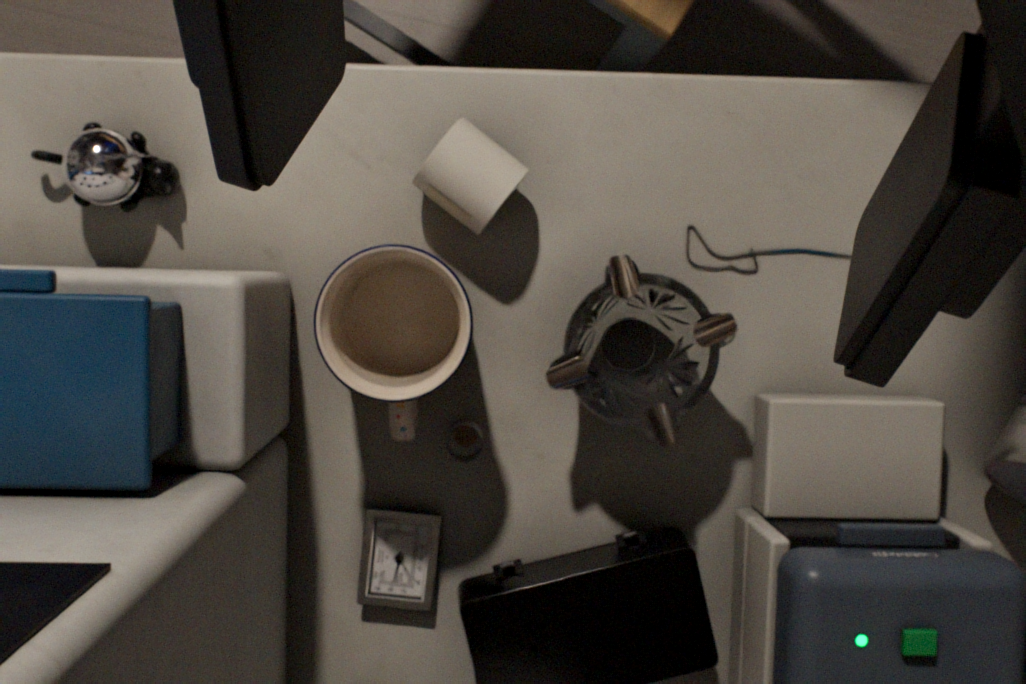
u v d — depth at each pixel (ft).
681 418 2.156
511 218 2.111
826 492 2.066
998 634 1.775
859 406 2.054
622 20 2.277
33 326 1.446
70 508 1.416
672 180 2.117
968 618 1.771
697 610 2.052
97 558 1.183
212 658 1.490
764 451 2.077
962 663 1.777
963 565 1.790
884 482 2.068
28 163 2.067
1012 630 1.775
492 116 2.093
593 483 2.160
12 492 1.503
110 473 1.466
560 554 2.170
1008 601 1.771
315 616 2.161
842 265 2.143
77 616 1.010
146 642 1.174
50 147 2.066
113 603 1.082
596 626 2.046
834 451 2.060
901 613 1.766
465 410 2.138
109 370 1.454
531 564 2.132
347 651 2.169
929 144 0.412
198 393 1.658
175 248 2.090
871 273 0.443
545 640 2.044
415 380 1.917
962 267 0.386
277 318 1.945
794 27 5.024
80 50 4.909
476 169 1.939
